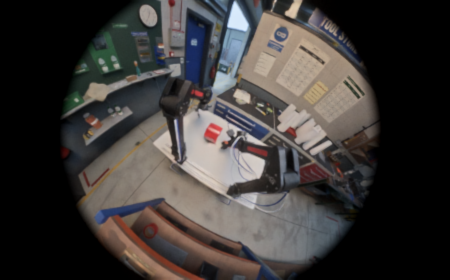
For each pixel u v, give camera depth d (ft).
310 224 3.087
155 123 5.074
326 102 2.282
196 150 1.895
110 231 0.480
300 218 3.341
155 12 1.647
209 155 1.905
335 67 1.442
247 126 2.906
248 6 4.478
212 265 1.053
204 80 8.783
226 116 2.928
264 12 1.468
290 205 3.841
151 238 1.138
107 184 2.231
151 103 4.793
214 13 3.679
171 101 0.699
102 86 1.699
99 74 1.561
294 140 2.450
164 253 1.017
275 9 6.851
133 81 2.537
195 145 1.964
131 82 2.463
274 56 2.392
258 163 2.094
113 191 2.210
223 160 1.917
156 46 2.829
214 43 6.082
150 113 5.127
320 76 1.928
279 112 3.367
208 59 7.033
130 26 1.441
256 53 2.632
